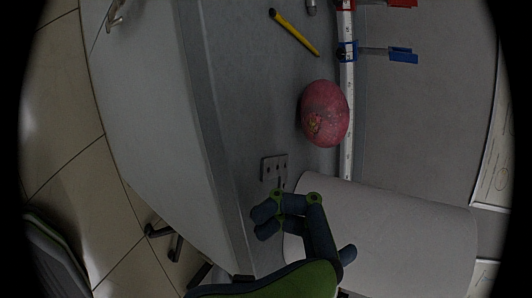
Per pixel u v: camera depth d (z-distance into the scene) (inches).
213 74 5.47
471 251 5.24
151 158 13.26
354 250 7.22
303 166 12.27
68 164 20.48
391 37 20.83
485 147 15.73
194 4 4.73
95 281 24.22
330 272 4.55
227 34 5.70
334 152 19.59
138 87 10.50
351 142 18.85
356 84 25.19
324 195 10.39
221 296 3.46
